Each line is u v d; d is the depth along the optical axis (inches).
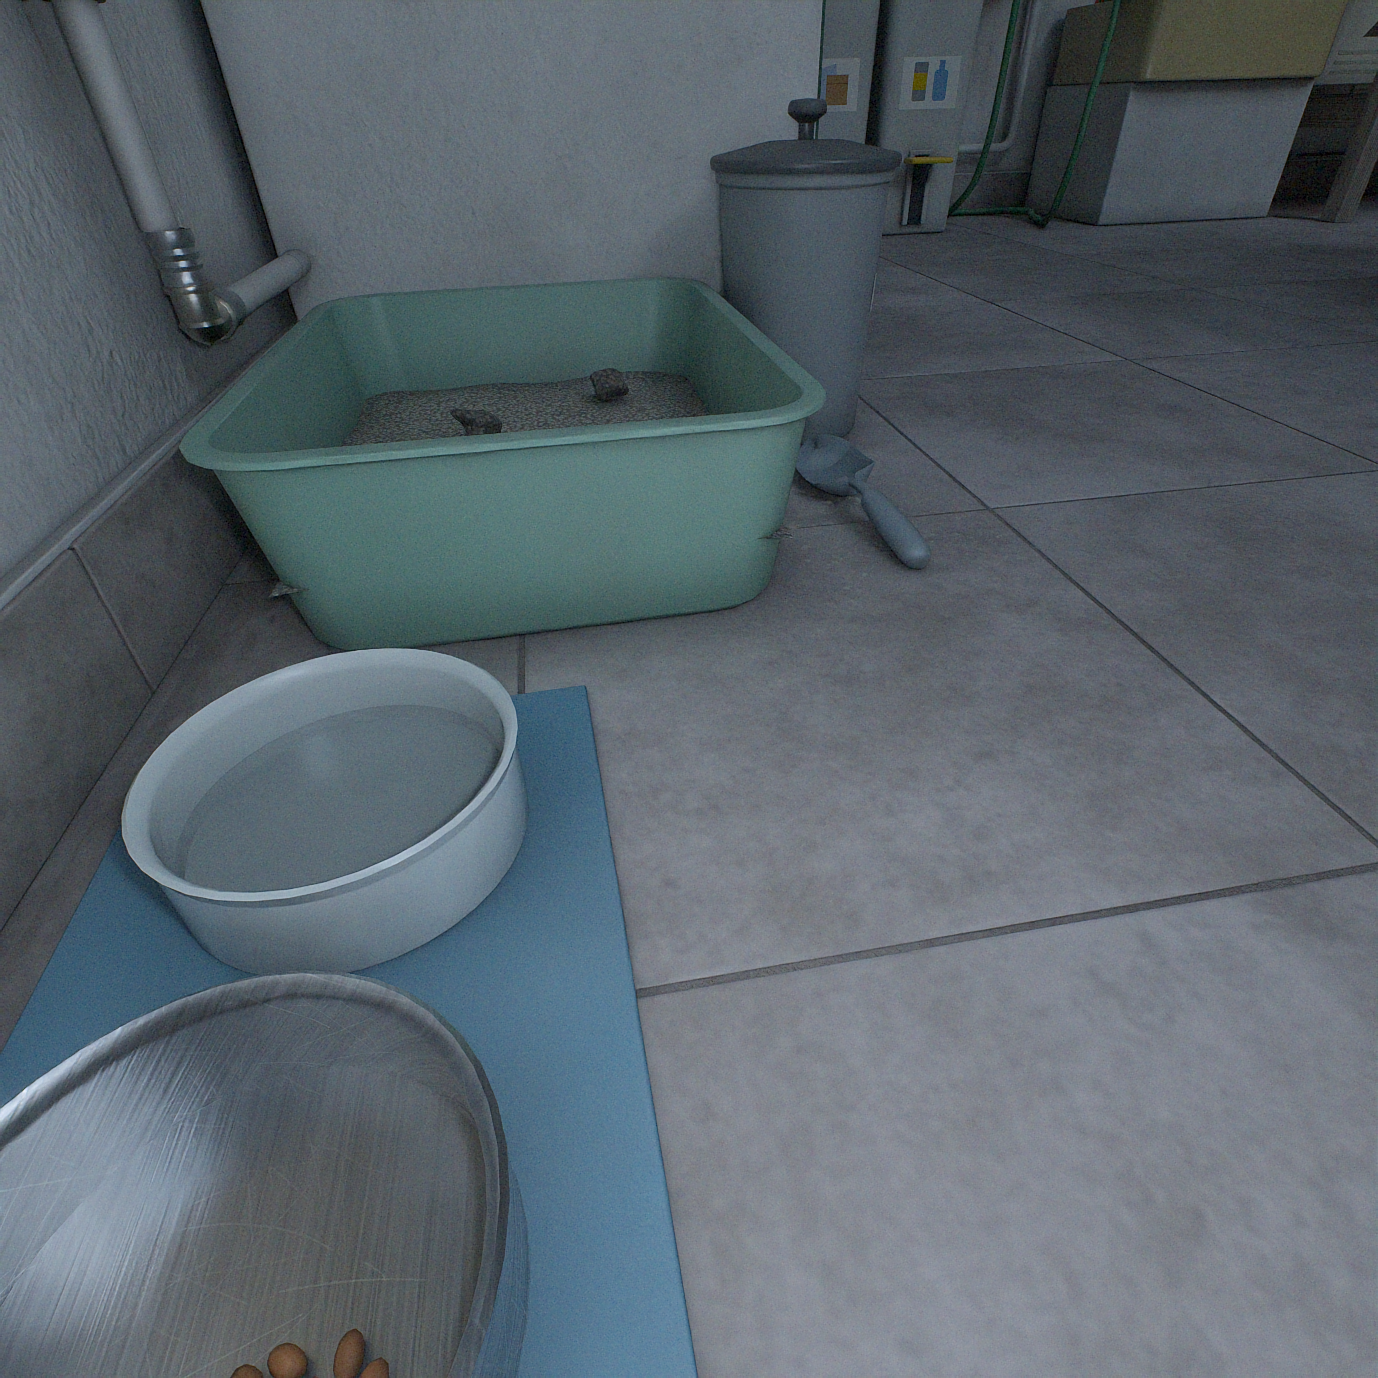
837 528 21.46
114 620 14.96
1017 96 73.38
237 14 22.52
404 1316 7.29
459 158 25.37
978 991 10.24
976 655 16.42
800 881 11.75
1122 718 14.65
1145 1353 7.26
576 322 26.77
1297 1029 9.73
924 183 65.54
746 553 17.00
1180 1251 7.89
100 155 17.21
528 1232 8.01
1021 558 19.82
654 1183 8.35
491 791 10.69
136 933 11.07
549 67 24.42
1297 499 22.29
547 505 15.23
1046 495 22.93
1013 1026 9.84
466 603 16.40
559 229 27.01
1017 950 10.72
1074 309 42.76
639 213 27.14
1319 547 19.93
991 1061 9.49
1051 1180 8.44
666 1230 8.00
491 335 26.48
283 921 9.63
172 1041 8.20
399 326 25.84
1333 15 62.18
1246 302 43.36
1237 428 27.10
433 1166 8.32
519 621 16.98
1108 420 28.08
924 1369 7.20
